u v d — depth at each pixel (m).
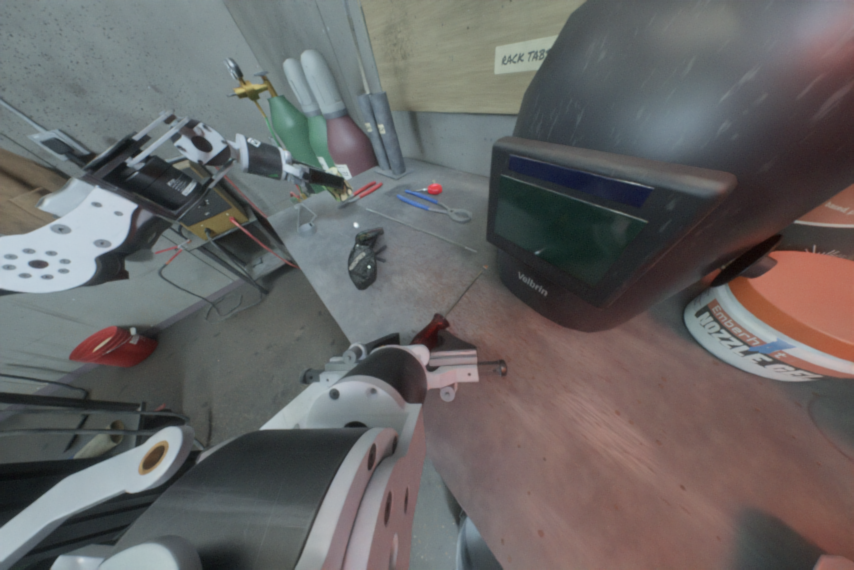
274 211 1.699
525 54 0.335
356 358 0.162
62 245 0.200
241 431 1.017
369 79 0.660
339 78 0.772
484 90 0.416
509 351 0.240
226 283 1.717
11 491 0.186
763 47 0.078
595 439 0.179
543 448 0.181
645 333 0.230
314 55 0.581
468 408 0.209
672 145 0.100
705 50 0.086
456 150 0.586
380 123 0.531
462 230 0.407
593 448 0.176
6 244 0.181
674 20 0.091
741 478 0.153
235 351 1.340
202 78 1.156
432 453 0.190
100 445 0.861
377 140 0.606
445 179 0.574
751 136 0.086
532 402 0.204
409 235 0.424
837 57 0.071
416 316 0.291
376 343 0.211
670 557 0.136
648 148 0.106
